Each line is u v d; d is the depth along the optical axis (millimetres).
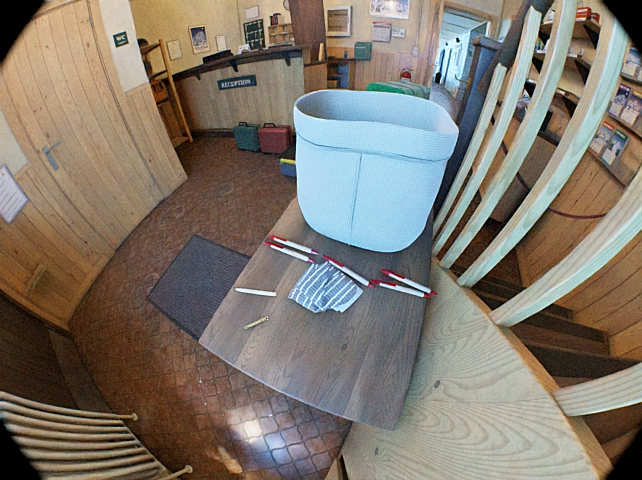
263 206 1533
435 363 304
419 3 1516
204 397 723
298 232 530
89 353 716
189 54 2039
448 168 590
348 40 2382
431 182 312
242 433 634
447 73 6461
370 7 1813
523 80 188
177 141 2426
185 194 1695
